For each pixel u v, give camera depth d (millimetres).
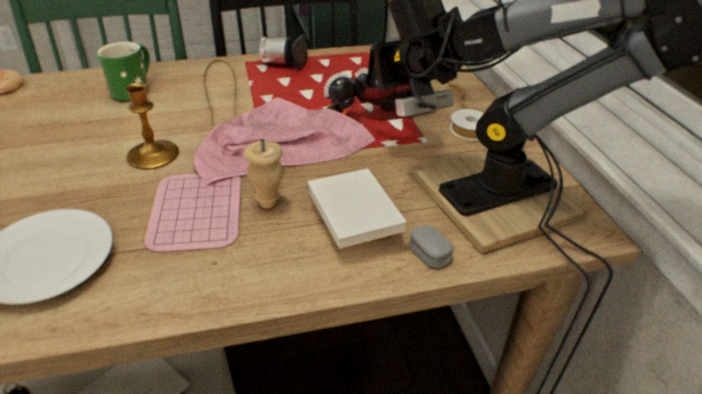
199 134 956
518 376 984
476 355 1463
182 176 849
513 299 1233
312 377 1408
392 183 855
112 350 601
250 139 901
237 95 1077
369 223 705
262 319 633
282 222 772
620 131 911
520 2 656
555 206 749
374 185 771
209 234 743
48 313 627
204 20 2485
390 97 983
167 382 874
